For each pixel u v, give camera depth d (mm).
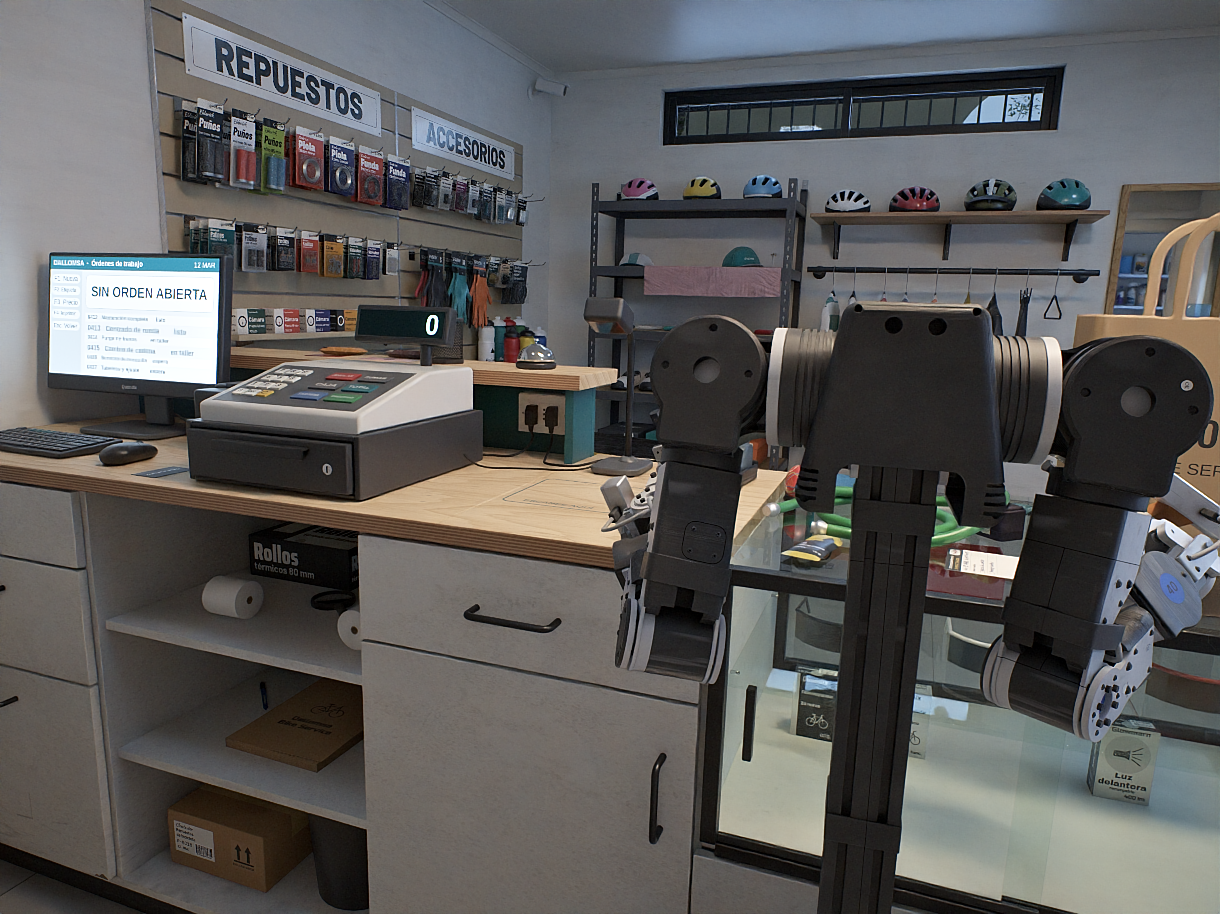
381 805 1311
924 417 605
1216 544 700
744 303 4134
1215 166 3372
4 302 1836
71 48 1923
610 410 4430
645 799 1139
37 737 1589
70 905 1679
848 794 715
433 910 1310
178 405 2114
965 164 3687
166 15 2139
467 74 3526
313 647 1424
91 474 1427
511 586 1156
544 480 1485
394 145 3070
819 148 3888
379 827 1320
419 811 1285
